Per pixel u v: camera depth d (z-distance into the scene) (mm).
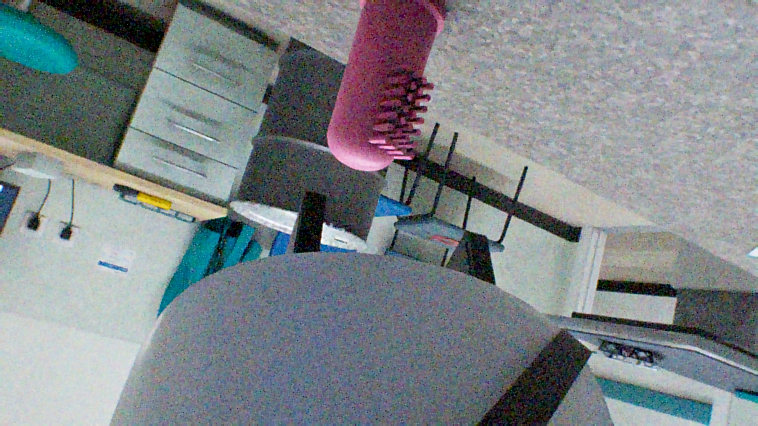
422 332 73
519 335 80
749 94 165
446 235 2869
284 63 1974
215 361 69
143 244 2581
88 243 2479
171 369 71
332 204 1802
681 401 4200
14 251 2352
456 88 213
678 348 1529
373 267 81
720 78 162
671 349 1569
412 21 159
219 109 2234
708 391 4084
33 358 2364
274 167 1811
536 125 224
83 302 2458
